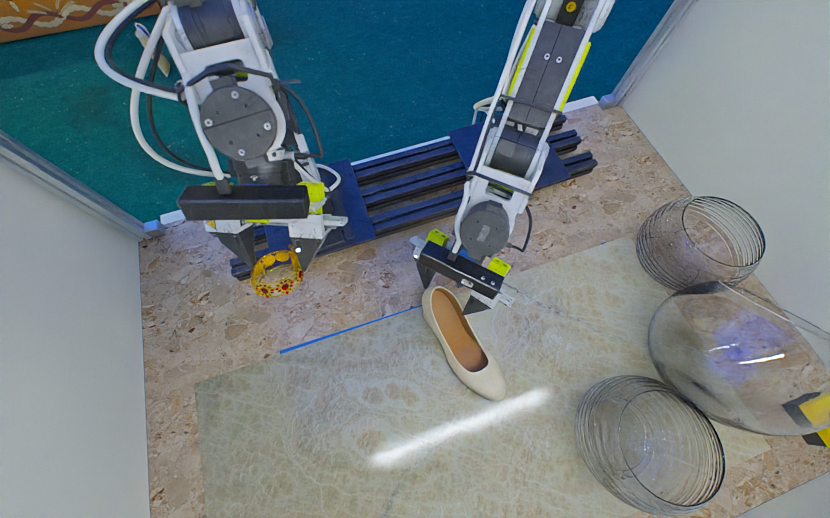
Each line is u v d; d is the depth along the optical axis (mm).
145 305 719
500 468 602
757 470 604
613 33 2406
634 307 716
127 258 722
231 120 294
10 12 2214
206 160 1968
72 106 2128
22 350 460
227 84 284
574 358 675
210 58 312
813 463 608
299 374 663
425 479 595
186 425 630
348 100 2152
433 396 648
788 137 623
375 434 622
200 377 663
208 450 612
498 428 627
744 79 659
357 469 601
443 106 2134
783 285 702
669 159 855
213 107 287
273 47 2343
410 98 2160
